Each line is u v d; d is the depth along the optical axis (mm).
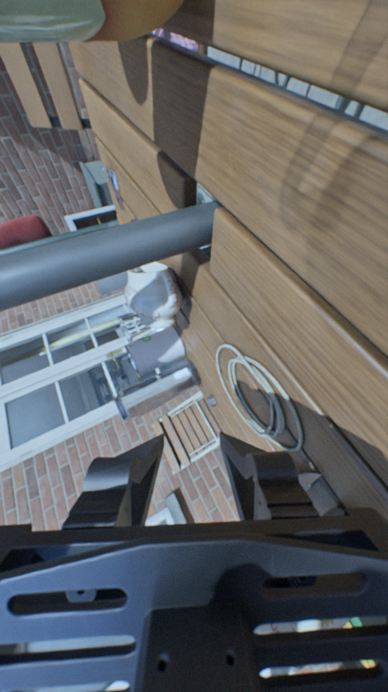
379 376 120
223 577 66
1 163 1960
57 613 64
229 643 58
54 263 177
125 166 347
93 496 98
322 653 70
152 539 65
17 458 1773
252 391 275
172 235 206
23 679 65
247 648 57
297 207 121
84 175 2205
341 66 82
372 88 78
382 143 83
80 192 2390
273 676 72
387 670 71
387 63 72
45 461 1745
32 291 179
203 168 179
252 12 101
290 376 194
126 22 110
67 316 2485
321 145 99
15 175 2057
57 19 100
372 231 95
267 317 186
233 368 290
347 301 118
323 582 88
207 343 351
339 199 101
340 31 79
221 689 51
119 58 225
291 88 787
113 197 514
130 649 67
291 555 66
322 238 116
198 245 227
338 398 153
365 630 72
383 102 77
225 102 134
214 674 53
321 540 83
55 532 82
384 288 100
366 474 160
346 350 131
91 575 63
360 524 85
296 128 105
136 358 468
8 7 91
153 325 350
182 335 477
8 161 1971
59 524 1554
